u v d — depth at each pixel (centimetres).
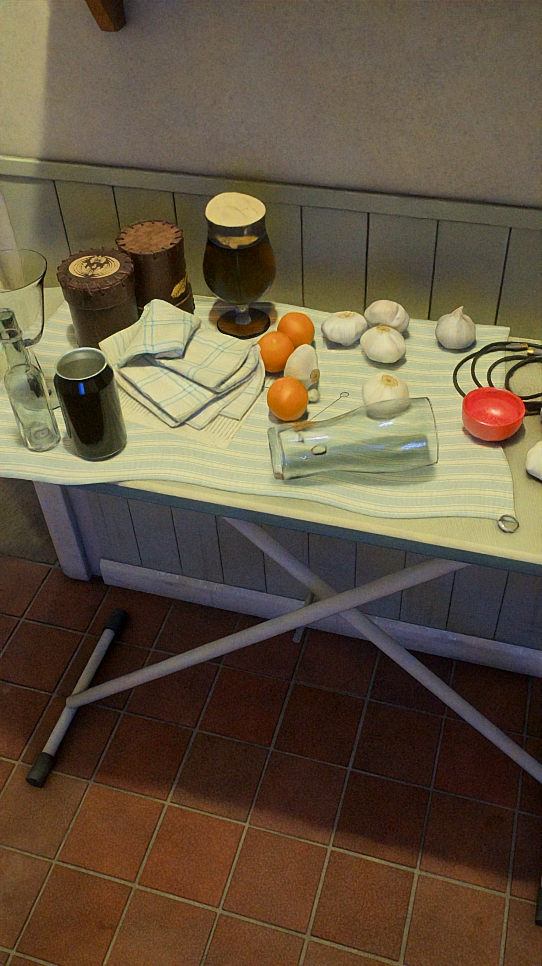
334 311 134.5
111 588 202.4
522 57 103.0
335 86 111.5
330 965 145.1
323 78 111.2
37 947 149.0
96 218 135.0
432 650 185.3
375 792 165.5
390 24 104.6
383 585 122.7
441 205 117.1
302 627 136.7
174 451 103.0
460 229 119.4
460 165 113.9
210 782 168.3
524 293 123.3
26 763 173.0
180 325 111.2
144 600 199.5
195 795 166.6
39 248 142.2
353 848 158.4
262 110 116.3
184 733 175.7
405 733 173.7
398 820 161.6
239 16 108.9
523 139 109.4
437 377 110.5
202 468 100.8
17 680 186.1
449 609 176.6
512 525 92.9
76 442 100.5
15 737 176.7
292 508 96.0
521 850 156.9
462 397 107.6
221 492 98.1
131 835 161.8
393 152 115.2
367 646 188.3
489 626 176.4
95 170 128.5
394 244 123.7
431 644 183.9
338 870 155.8
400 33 104.9
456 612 176.2
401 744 172.1
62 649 191.1
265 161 121.2
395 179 117.7
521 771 167.6
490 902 151.0
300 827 161.5
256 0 107.0
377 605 181.9
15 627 196.0
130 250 112.5
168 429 105.7
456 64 105.6
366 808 163.4
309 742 173.2
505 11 100.2
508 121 108.4
